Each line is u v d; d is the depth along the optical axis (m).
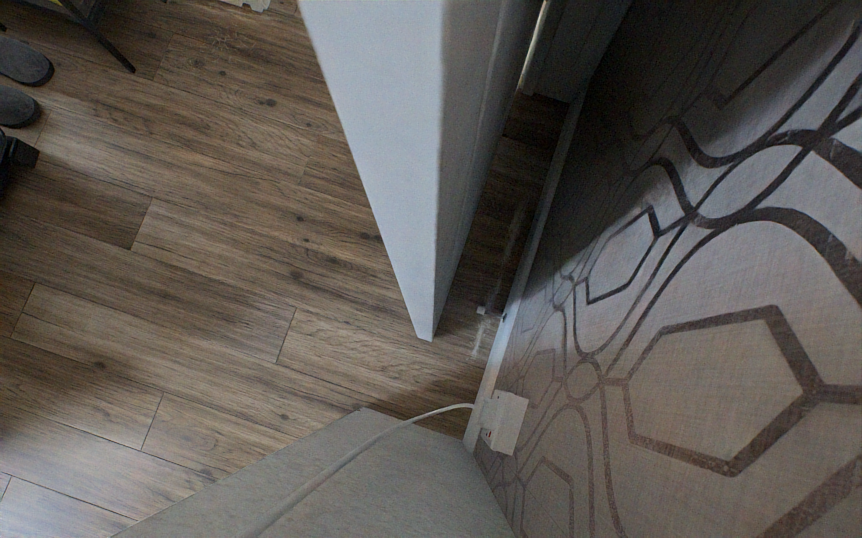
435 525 0.285
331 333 0.775
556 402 0.336
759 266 0.156
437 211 0.146
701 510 0.144
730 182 0.193
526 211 0.803
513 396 0.424
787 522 0.112
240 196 0.806
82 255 0.792
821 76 0.156
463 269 0.790
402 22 0.069
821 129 0.147
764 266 0.153
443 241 0.216
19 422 0.756
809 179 0.145
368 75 0.086
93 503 0.740
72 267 0.789
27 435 0.753
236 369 0.768
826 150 0.142
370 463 0.389
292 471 0.297
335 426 0.503
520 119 0.825
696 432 0.160
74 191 0.806
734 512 0.130
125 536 0.162
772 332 0.139
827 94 0.150
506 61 0.249
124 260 0.791
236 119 0.824
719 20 0.266
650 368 0.209
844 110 0.140
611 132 0.452
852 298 0.115
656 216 0.263
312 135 0.820
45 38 0.843
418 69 0.079
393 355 0.771
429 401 0.761
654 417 0.191
